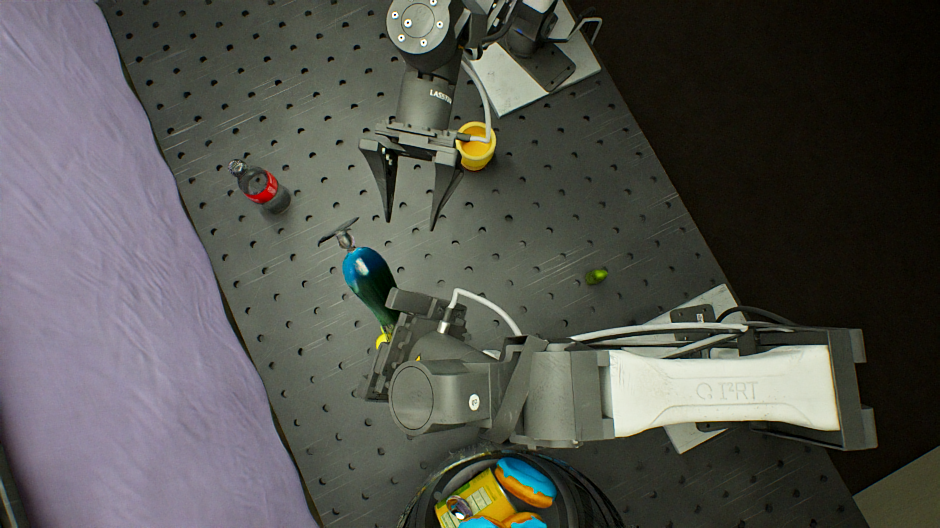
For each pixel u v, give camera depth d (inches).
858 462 61.29
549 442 16.00
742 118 67.65
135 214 28.03
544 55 36.59
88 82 30.40
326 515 32.73
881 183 66.45
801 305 64.03
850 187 66.34
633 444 33.51
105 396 19.07
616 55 68.85
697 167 66.61
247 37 37.57
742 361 16.14
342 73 37.20
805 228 65.50
